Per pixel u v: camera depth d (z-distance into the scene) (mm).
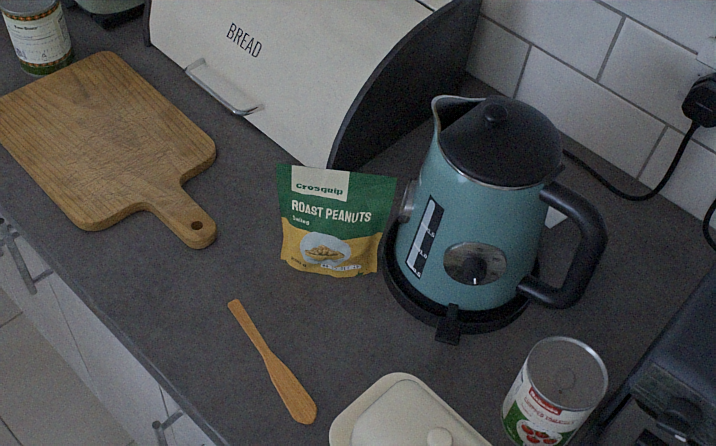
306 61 900
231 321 812
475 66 1077
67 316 1246
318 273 858
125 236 873
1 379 1717
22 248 1197
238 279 846
